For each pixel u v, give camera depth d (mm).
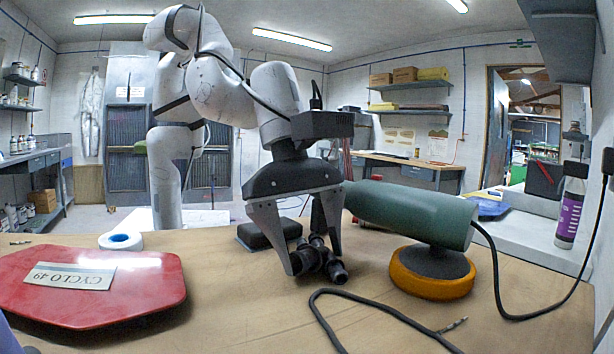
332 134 291
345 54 3950
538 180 657
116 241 357
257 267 368
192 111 647
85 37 2380
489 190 1119
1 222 1038
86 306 173
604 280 164
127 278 245
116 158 2931
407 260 334
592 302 168
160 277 266
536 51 1620
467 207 289
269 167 338
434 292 280
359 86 4073
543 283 269
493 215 604
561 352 123
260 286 318
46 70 2078
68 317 146
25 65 1361
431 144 2962
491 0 1467
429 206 320
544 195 634
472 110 2429
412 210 336
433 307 270
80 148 2823
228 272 344
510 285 289
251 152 4310
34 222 1587
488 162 2372
